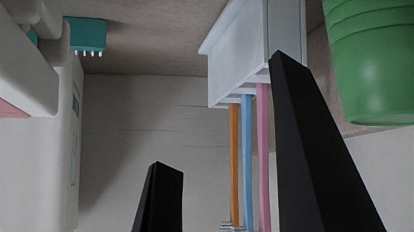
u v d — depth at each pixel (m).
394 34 0.186
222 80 0.420
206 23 0.416
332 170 0.098
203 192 0.603
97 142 0.589
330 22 0.211
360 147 0.381
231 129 0.456
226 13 0.375
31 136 0.434
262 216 0.355
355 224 0.088
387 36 0.187
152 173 0.162
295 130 0.102
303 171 0.093
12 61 0.205
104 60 0.540
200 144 0.612
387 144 0.345
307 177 0.091
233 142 0.453
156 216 0.150
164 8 0.381
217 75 0.441
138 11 0.387
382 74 0.188
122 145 0.594
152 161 0.597
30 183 0.427
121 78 0.607
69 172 0.463
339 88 0.209
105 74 0.604
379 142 0.355
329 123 0.115
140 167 0.594
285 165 0.099
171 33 0.444
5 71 0.197
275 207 0.566
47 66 0.276
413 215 0.314
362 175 0.377
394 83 0.186
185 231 0.591
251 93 0.405
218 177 0.609
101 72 0.598
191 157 0.607
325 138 0.107
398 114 0.197
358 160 0.384
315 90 0.124
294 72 0.124
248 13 0.342
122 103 0.602
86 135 0.588
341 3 0.202
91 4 0.372
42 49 0.279
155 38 0.459
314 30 0.426
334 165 0.100
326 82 0.399
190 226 0.593
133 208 0.584
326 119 0.115
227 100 0.438
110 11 0.387
